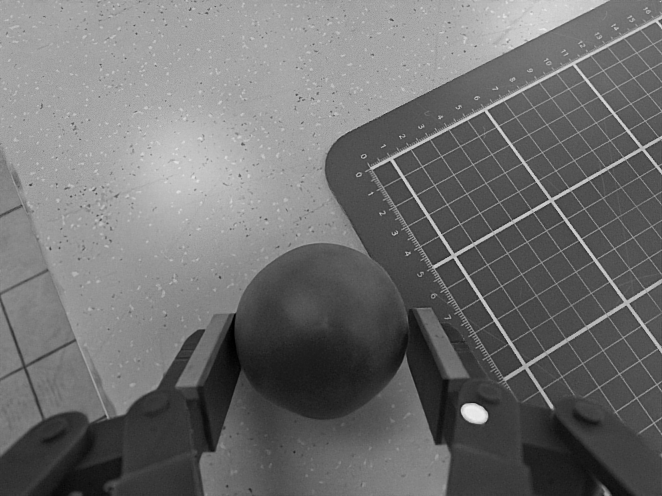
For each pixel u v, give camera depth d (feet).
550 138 0.530
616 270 0.488
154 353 0.466
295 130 0.538
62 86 0.551
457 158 0.522
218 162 0.526
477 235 0.497
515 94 0.546
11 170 0.521
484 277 0.484
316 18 0.582
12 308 3.059
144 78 0.555
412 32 0.578
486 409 0.255
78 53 0.564
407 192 0.510
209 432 0.305
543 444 0.247
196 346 0.357
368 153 0.522
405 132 0.530
